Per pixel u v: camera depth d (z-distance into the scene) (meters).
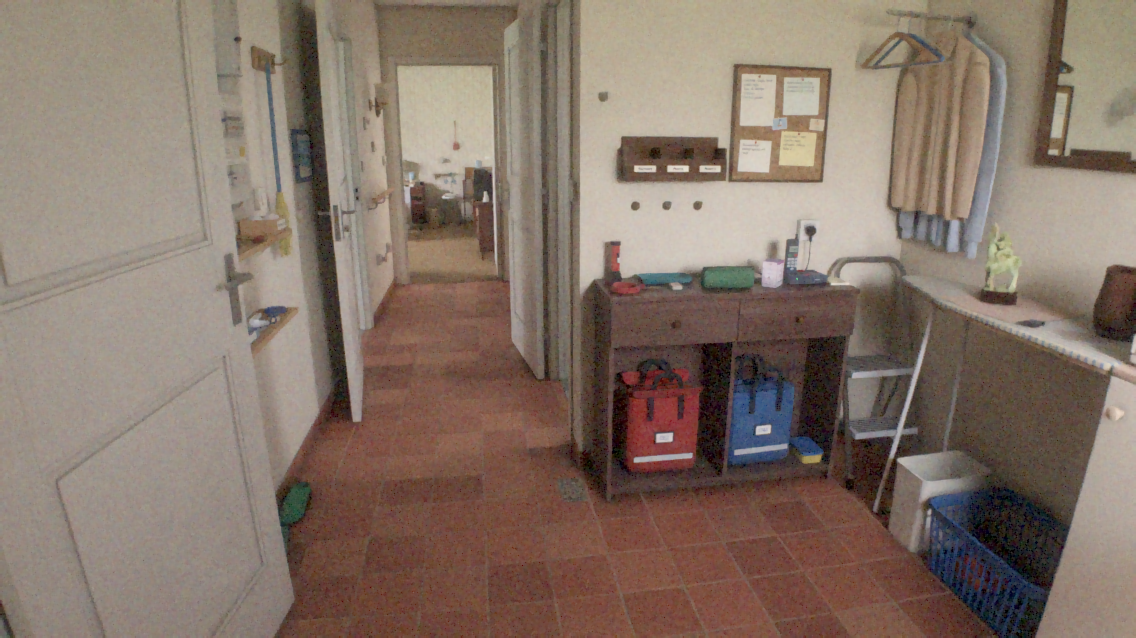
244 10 2.175
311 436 2.881
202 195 1.423
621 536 2.244
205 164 1.426
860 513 2.361
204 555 1.405
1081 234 1.810
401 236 5.982
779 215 2.561
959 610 1.830
